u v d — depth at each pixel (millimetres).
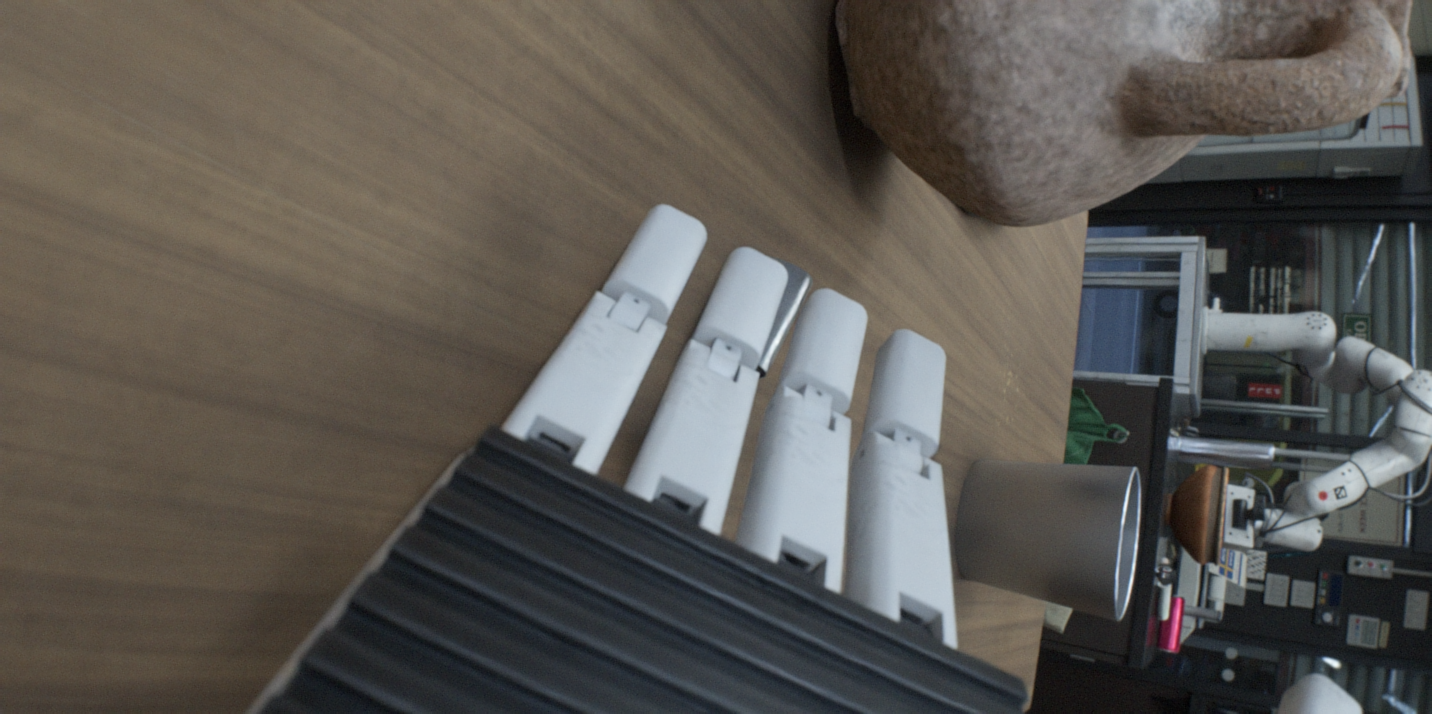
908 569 119
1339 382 1752
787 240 259
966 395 425
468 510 73
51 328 99
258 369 124
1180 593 2034
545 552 73
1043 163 229
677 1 206
